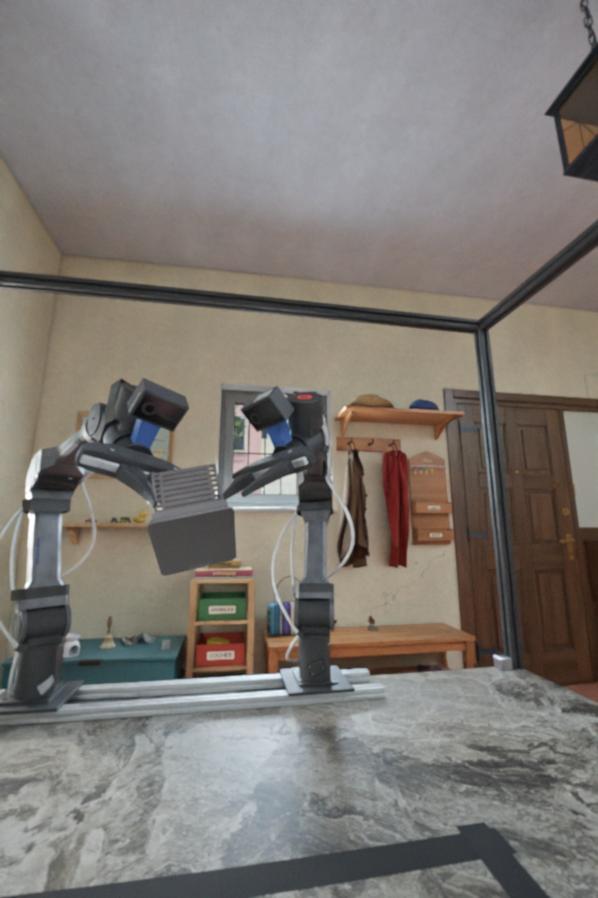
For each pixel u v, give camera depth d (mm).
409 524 2753
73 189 2202
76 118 1815
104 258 2772
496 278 2989
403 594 2648
